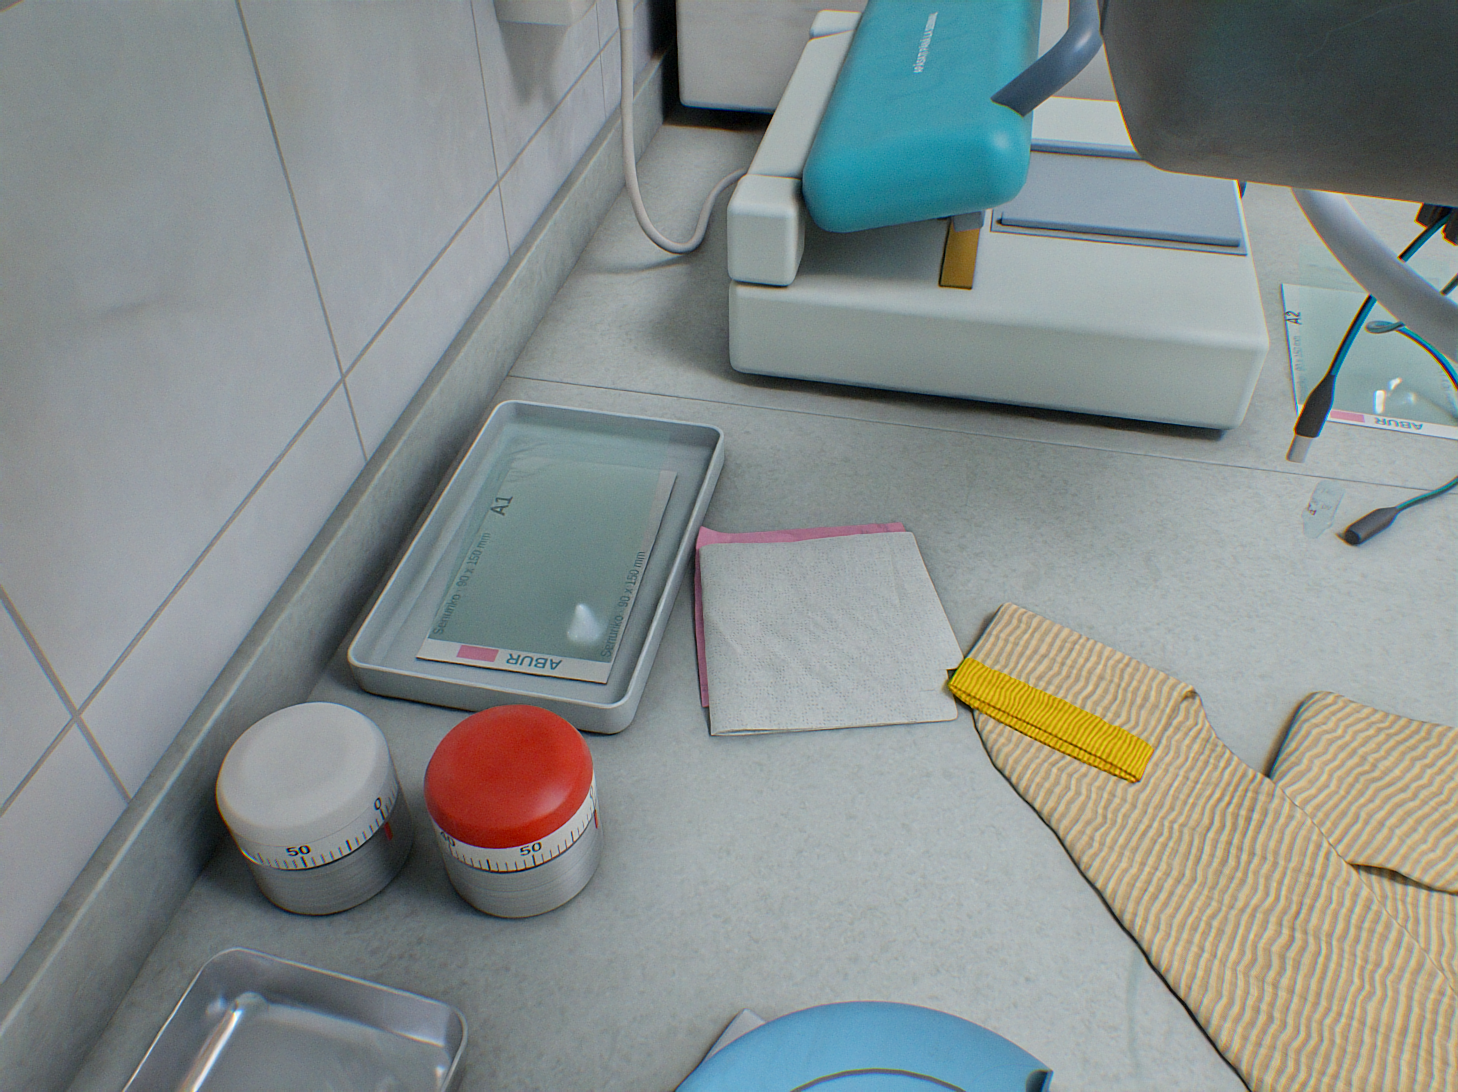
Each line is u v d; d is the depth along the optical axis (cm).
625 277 79.8
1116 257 67.4
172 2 39.6
